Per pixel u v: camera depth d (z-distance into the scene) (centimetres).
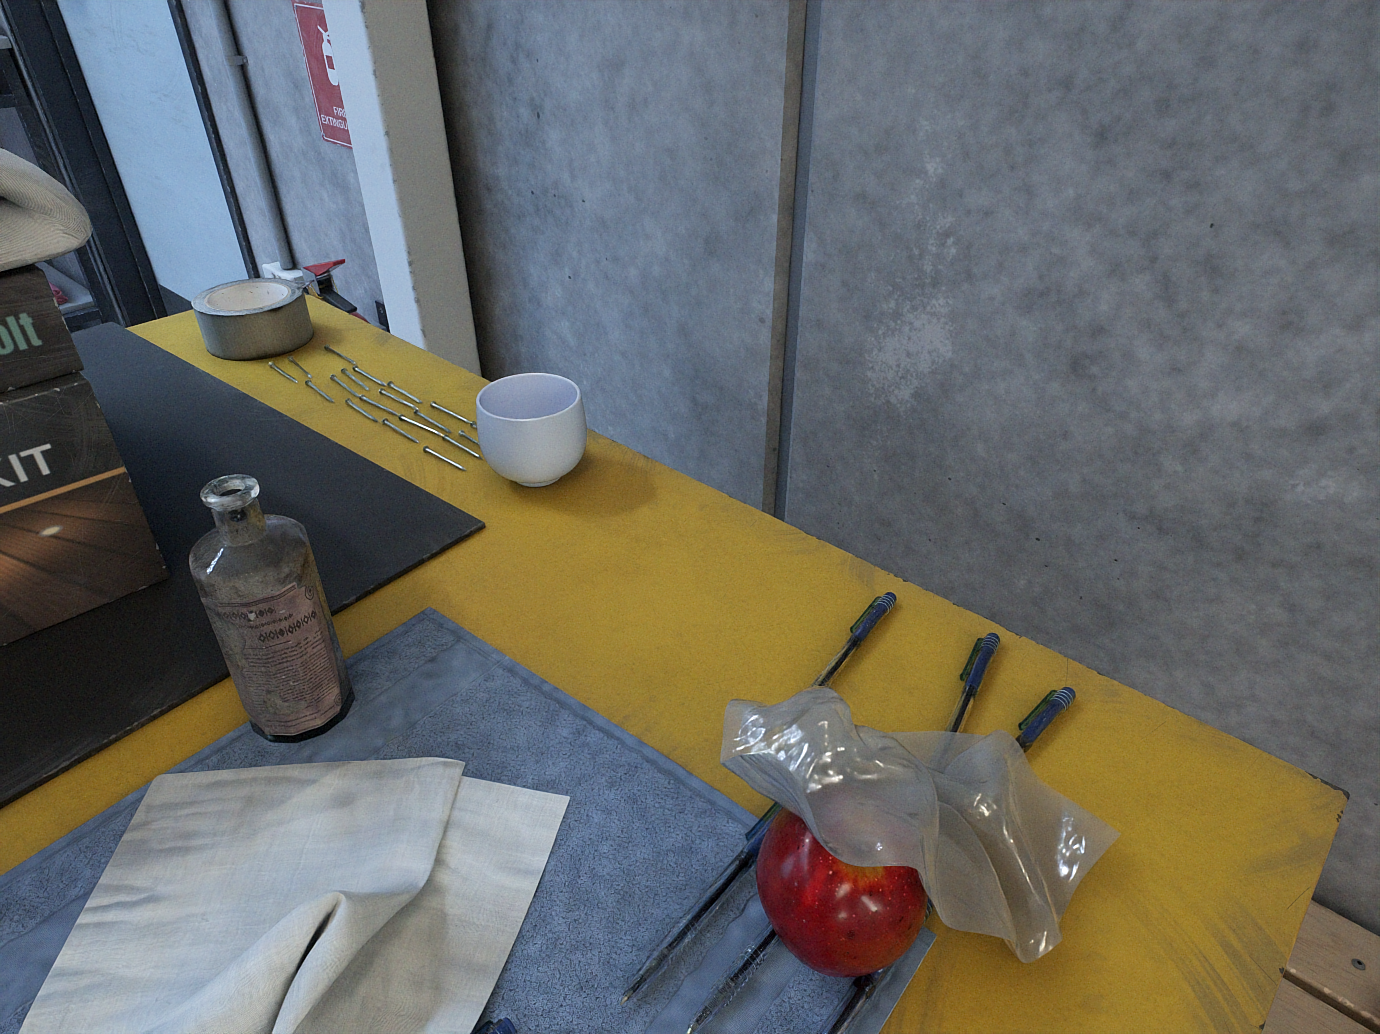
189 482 73.2
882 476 108.0
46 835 46.9
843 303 101.2
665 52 103.0
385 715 53.0
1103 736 52.3
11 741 51.4
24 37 234.5
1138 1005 40.0
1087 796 48.9
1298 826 47.5
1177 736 52.4
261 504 70.6
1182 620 90.5
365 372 89.7
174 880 44.2
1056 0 74.9
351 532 67.6
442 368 91.5
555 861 45.1
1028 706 54.2
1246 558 83.8
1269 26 66.6
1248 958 41.7
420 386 88.2
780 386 114.2
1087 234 80.9
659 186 112.1
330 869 44.6
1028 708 54.1
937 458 101.7
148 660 56.6
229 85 173.7
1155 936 42.5
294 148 167.7
